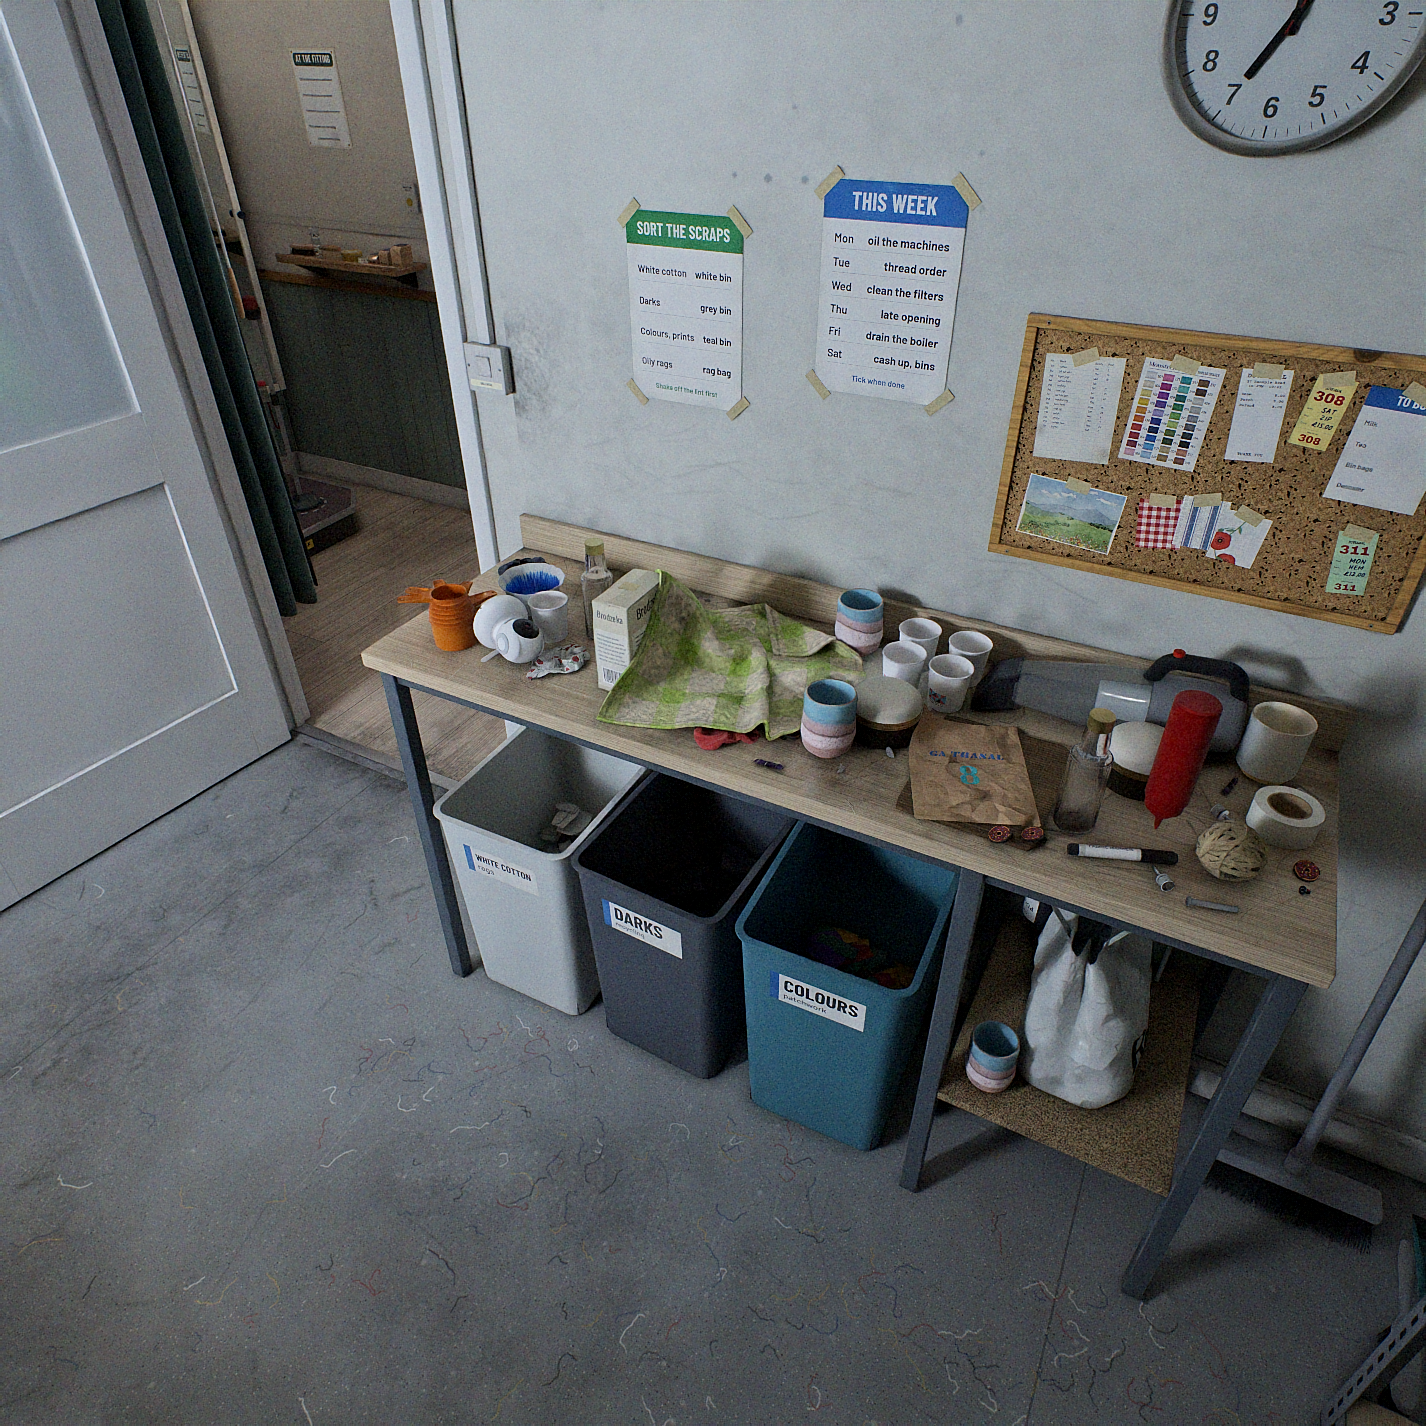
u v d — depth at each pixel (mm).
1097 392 1354
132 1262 1692
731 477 1720
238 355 2737
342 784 2744
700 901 2091
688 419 1700
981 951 1961
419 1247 1709
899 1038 1629
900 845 1327
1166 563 1431
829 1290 1647
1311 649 1406
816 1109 1832
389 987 2168
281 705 2896
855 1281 1658
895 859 1923
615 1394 1525
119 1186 1802
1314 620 1384
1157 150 1190
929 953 1600
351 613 3531
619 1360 1563
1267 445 1288
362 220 3734
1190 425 1320
